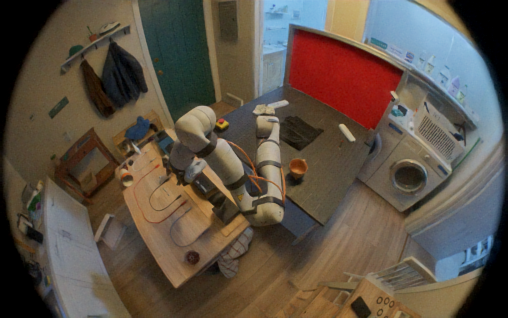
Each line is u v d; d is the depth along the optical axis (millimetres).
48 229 519
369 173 1652
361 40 851
